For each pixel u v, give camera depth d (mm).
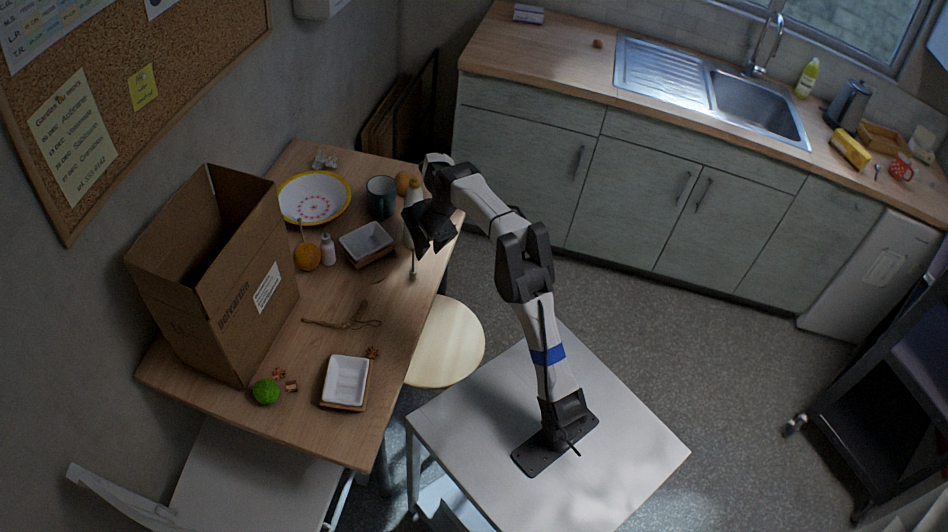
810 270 2035
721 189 1891
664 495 1795
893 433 1769
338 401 1094
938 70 1663
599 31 2049
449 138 2804
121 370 1066
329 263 1365
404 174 1505
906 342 1488
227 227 1195
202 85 1112
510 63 1785
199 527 1165
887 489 1553
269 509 1231
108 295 979
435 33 2360
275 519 1217
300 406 1126
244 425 1080
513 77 1770
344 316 1285
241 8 1151
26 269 722
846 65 1856
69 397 886
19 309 717
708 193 1922
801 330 2334
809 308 2205
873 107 1939
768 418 2020
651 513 1749
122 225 981
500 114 1921
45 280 777
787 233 1939
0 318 670
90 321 931
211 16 1048
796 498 1786
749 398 2078
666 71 1908
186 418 1407
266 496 1252
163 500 1317
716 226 2025
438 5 2247
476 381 1168
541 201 2179
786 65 1974
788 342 2282
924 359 1445
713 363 2178
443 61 2465
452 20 2290
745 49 1992
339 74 1906
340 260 1390
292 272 1222
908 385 1408
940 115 1800
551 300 974
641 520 1731
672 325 2288
